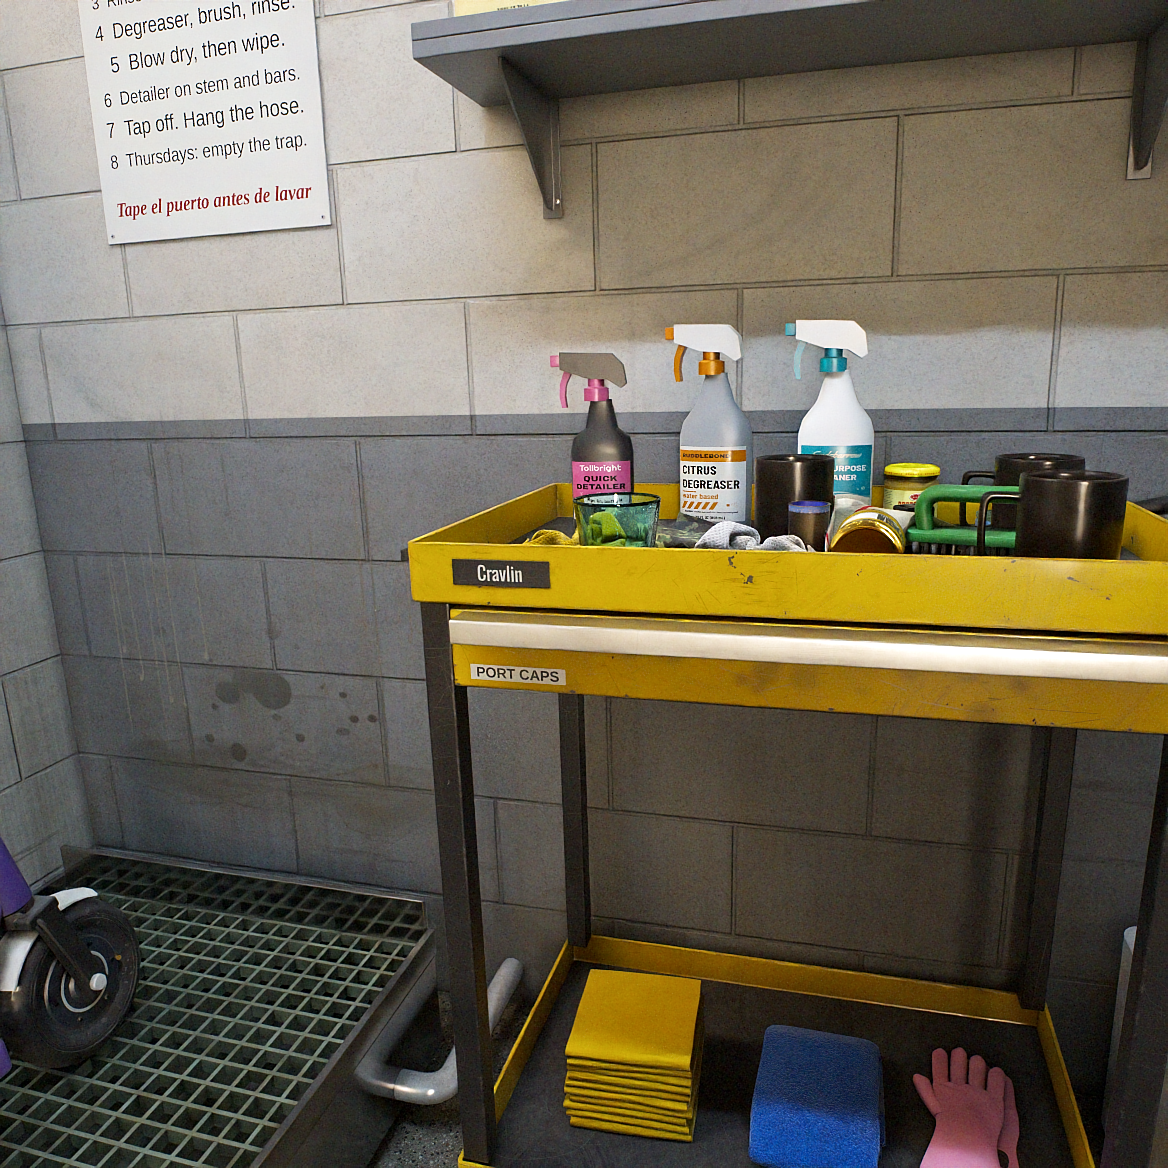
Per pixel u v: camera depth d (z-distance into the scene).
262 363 1.456
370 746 1.575
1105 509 0.776
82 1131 1.106
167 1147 1.277
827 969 1.405
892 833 1.360
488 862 1.567
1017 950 1.351
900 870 1.371
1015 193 1.120
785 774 1.383
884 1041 1.315
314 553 1.512
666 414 1.301
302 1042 1.242
